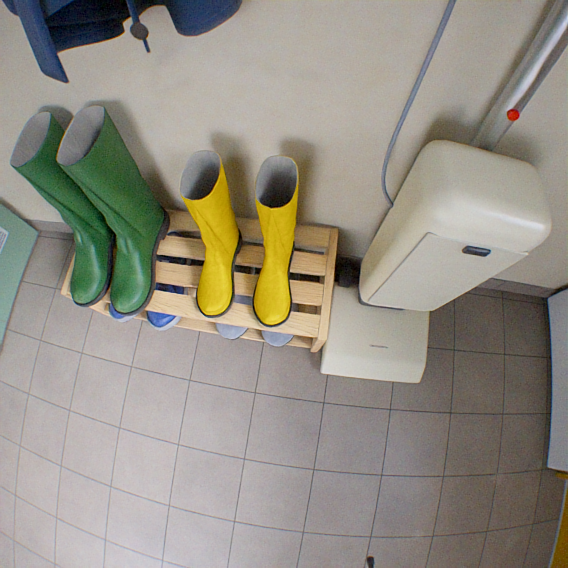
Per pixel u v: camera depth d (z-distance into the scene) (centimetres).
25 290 98.6
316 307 91.1
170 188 71.5
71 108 46.9
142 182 61.3
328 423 84.5
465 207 33.1
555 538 65.4
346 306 87.7
